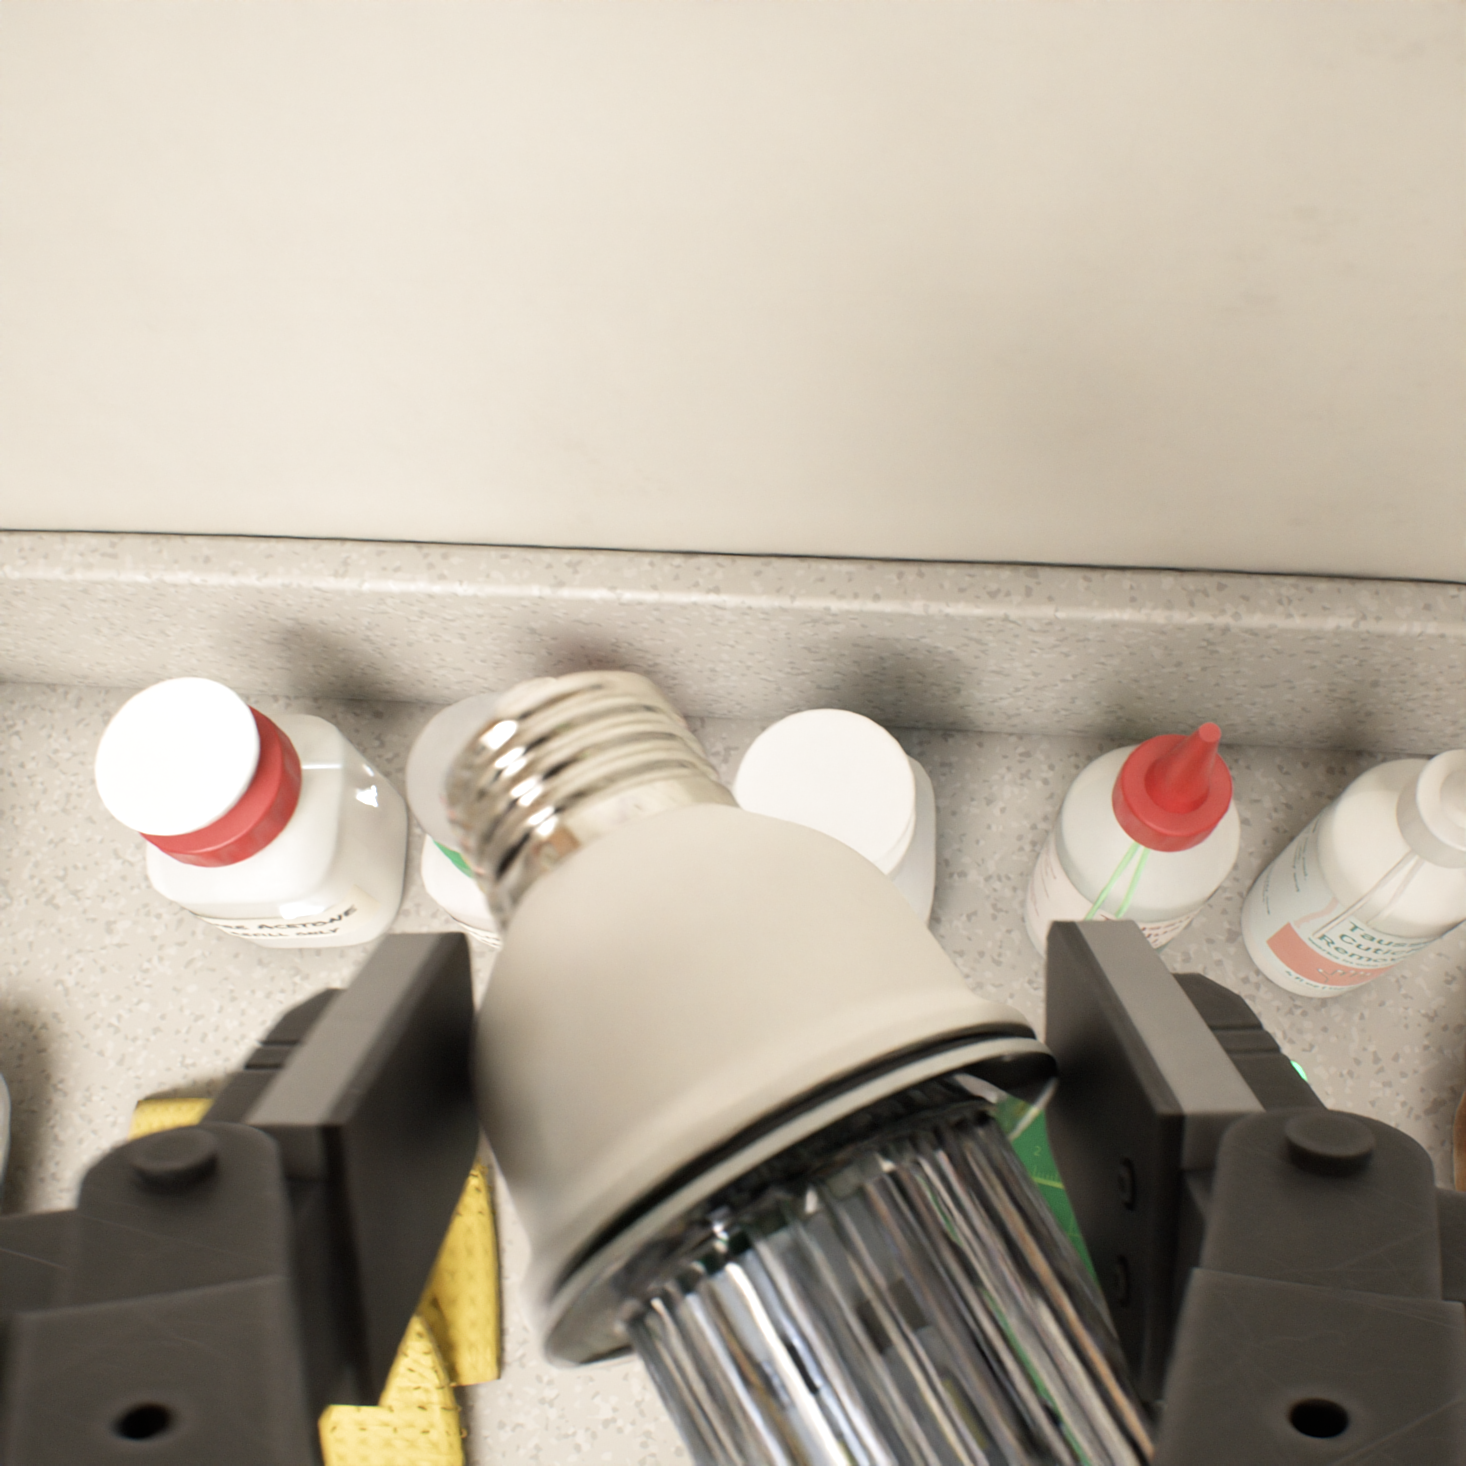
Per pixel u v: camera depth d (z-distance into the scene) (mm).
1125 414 313
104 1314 60
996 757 452
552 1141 106
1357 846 331
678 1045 103
